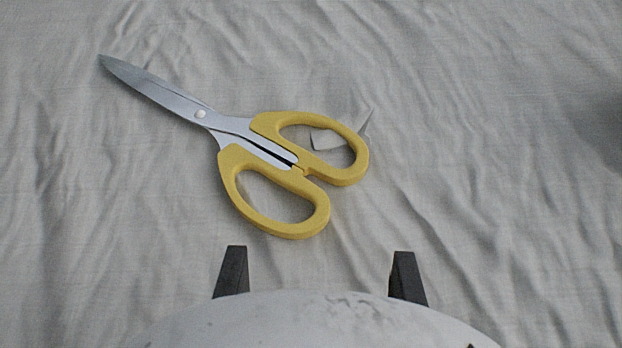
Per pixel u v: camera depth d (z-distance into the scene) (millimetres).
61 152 205
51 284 168
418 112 205
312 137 197
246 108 213
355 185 184
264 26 249
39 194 192
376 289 158
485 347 62
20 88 234
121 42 250
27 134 213
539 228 168
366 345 55
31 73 241
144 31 254
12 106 227
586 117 196
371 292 157
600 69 212
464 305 153
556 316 148
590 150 186
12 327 159
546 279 156
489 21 238
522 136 193
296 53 234
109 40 252
